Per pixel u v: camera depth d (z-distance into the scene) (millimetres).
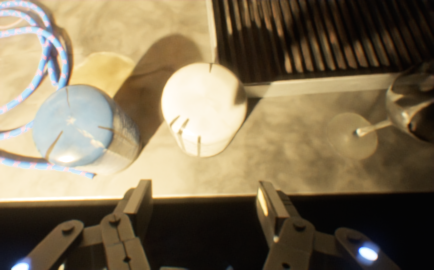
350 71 409
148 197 145
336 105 395
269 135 383
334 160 366
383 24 401
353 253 91
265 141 380
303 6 421
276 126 388
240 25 414
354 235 98
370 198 1151
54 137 258
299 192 354
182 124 257
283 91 385
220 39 406
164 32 459
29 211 1205
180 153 380
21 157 390
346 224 1119
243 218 1148
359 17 408
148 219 145
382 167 359
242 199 1177
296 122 388
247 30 416
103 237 102
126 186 367
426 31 394
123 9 482
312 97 401
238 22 416
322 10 421
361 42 427
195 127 255
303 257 84
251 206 1164
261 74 415
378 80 365
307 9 456
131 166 377
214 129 253
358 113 388
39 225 1181
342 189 351
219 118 256
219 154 377
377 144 371
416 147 366
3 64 452
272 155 372
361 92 400
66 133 259
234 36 443
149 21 469
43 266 88
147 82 425
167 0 485
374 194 1156
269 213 124
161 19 470
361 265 86
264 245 1106
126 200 137
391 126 379
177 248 1119
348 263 95
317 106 395
